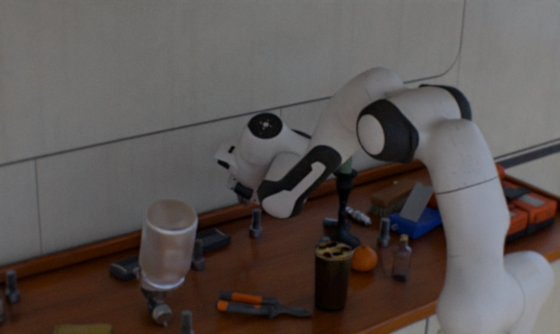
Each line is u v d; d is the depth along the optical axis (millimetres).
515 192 2273
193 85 2039
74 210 1956
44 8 1757
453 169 1463
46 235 1931
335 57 2276
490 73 2688
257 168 1926
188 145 2091
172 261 1644
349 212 2258
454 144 1464
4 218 1855
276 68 2171
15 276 1797
